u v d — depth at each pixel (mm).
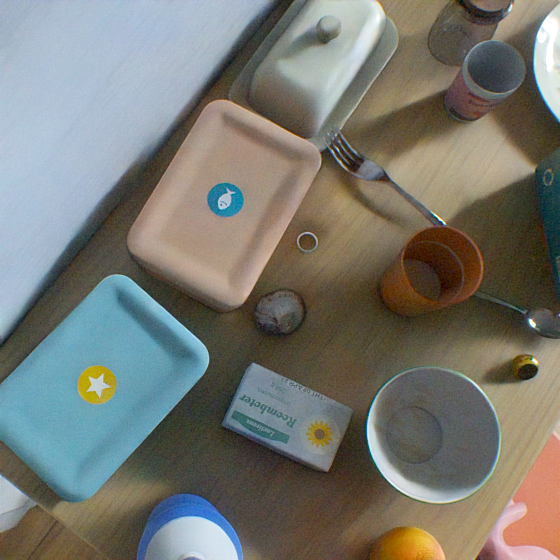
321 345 632
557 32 690
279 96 629
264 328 617
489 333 637
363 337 634
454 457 595
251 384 581
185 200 594
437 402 606
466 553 596
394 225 657
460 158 672
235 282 575
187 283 575
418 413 612
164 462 608
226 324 634
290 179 598
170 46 532
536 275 649
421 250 614
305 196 661
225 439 613
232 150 604
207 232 588
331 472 608
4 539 1470
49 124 438
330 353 630
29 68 375
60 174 503
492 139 677
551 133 679
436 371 577
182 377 558
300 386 581
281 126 666
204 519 425
